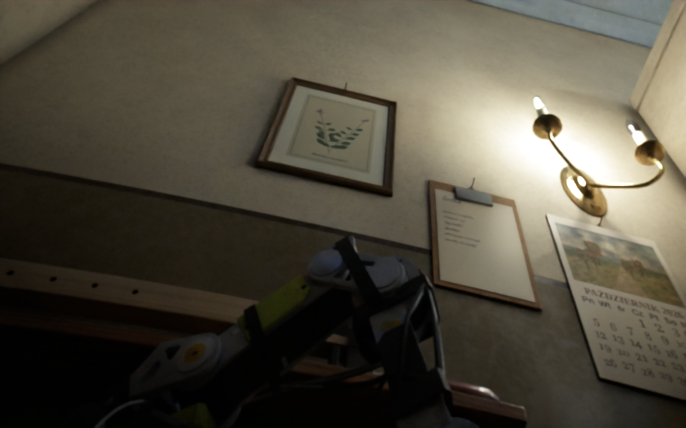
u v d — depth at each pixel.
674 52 1.770
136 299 0.801
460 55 1.972
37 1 1.357
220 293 0.910
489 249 1.141
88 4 1.603
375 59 1.772
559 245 1.213
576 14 2.633
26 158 1.063
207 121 1.281
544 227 1.259
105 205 1.008
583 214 1.341
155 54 1.475
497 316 1.010
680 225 1.411
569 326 1.036
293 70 1.579
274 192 1.134
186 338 0.645
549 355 0.971
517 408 0.777
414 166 1.329
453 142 1.464
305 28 1.841
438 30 2.127
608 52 2.409
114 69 1.372
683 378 1.006
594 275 1.162
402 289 0.647
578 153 1.585
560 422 0.876
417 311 0.649
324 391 0.749
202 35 1.625
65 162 1.075
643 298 1.145
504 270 1.102
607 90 2.039
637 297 1.143
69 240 0.932
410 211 1.187
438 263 1.073
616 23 2.650
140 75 1.376
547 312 1.050
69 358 0.727
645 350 1.033
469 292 1.035
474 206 1.246
